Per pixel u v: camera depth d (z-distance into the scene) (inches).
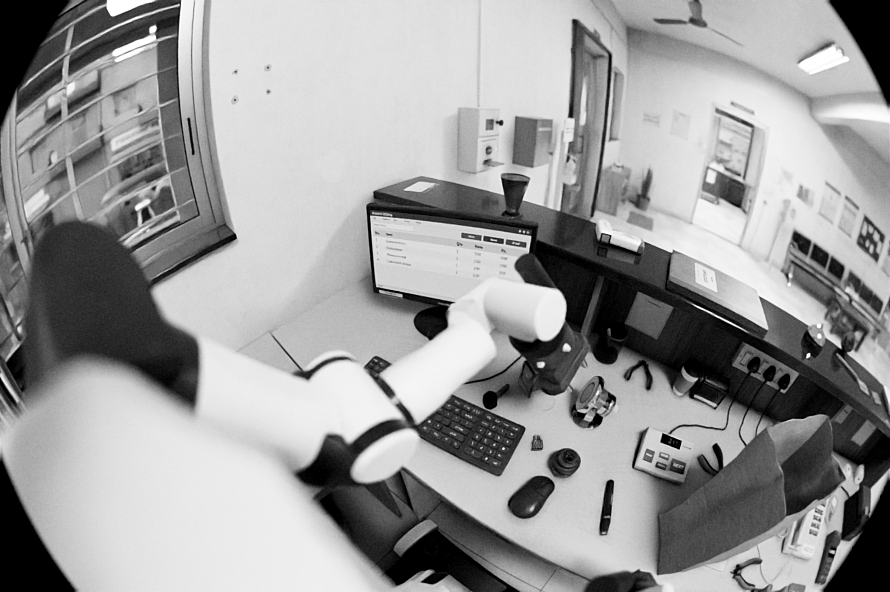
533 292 15.29
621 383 30.14
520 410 28.32
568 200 108.28
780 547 7.75
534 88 65.30
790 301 90.41
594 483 21.31
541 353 17.39
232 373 6.80
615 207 152.56
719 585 8.93
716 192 208.38
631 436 24.62
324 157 34.30
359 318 39.20
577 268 35.13
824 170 66.44
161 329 4.54
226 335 31.60
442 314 38.77
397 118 40.32
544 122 63.73
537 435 25.44
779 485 6.62
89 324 2.55
